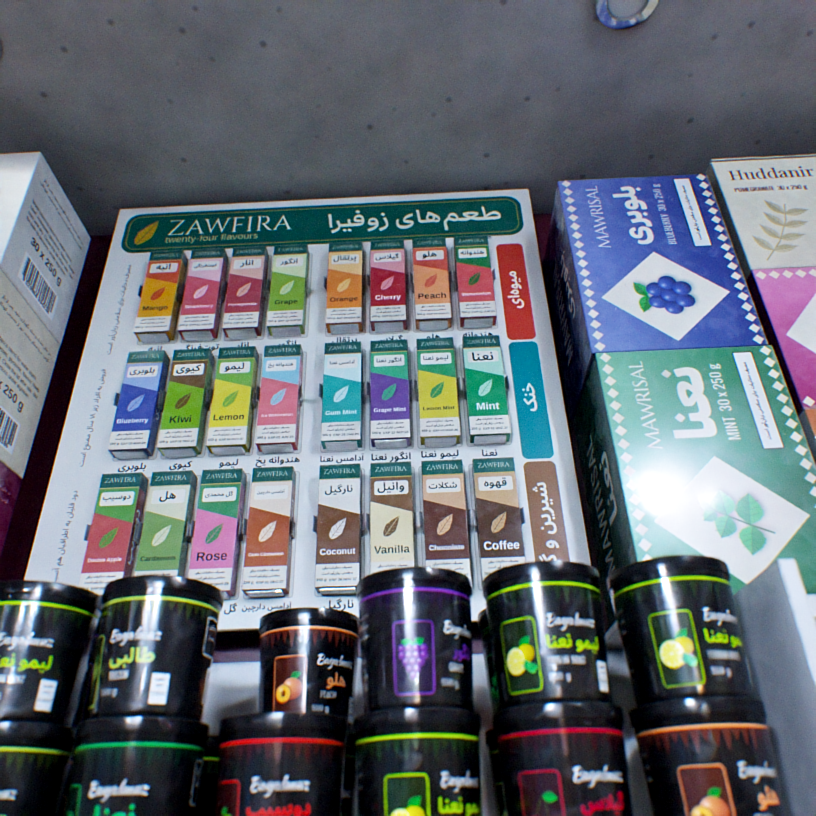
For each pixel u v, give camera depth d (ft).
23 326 3.336
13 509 3.189
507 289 3.773
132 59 3.469
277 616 2.471
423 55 3.489
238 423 3.308
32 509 3.493
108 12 3.271
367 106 3.724
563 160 4.054
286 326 3.608
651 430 2.880
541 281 3.792
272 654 2.425
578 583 2.092
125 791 1.844
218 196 4.217
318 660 2.388
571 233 3.463
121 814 1.819
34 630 2.085
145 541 3.022
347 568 2.923
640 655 2.051
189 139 3.871
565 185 3.638
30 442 3.353
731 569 2.571
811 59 3.558
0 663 2.026
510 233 3.983
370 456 3.289
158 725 1.934
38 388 3.444
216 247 4.023
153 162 3.996
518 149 3.981
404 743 1.884
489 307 3.603
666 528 2.662
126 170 4.038
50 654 2.084
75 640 2.159
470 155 4.008
